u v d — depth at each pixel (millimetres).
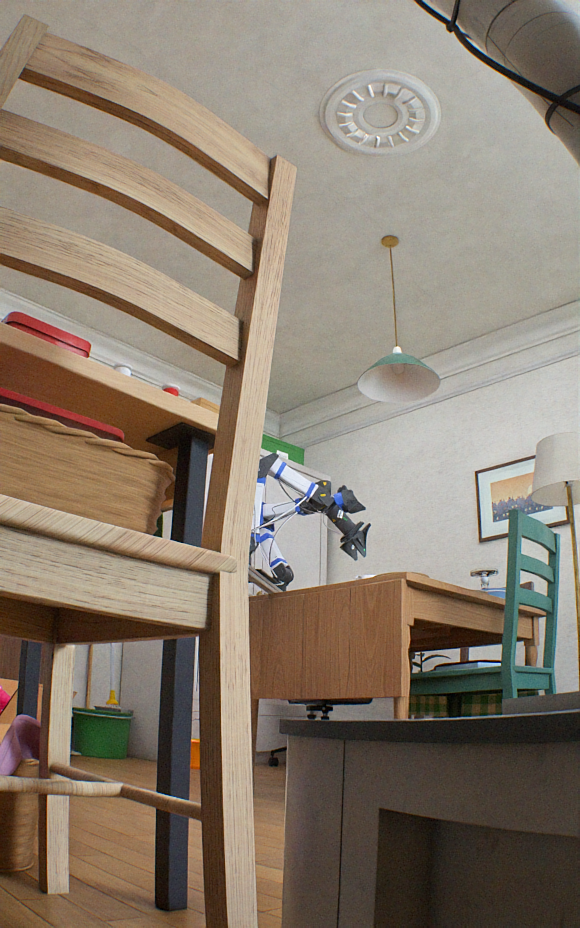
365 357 4469
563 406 3719
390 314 3978
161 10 2023
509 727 147
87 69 596
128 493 647
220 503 655
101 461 634
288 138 2692
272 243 745
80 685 3662
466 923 169
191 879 951
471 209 3056
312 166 2855
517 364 4030
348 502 2453
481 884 169
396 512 4399
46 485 593
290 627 2250
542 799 133
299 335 4242
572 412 3666
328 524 4799
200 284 3747
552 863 147
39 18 1990
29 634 864
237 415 674
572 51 388
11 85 532
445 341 4229
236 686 592
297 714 4051
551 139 2547
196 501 987
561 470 2701
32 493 580
